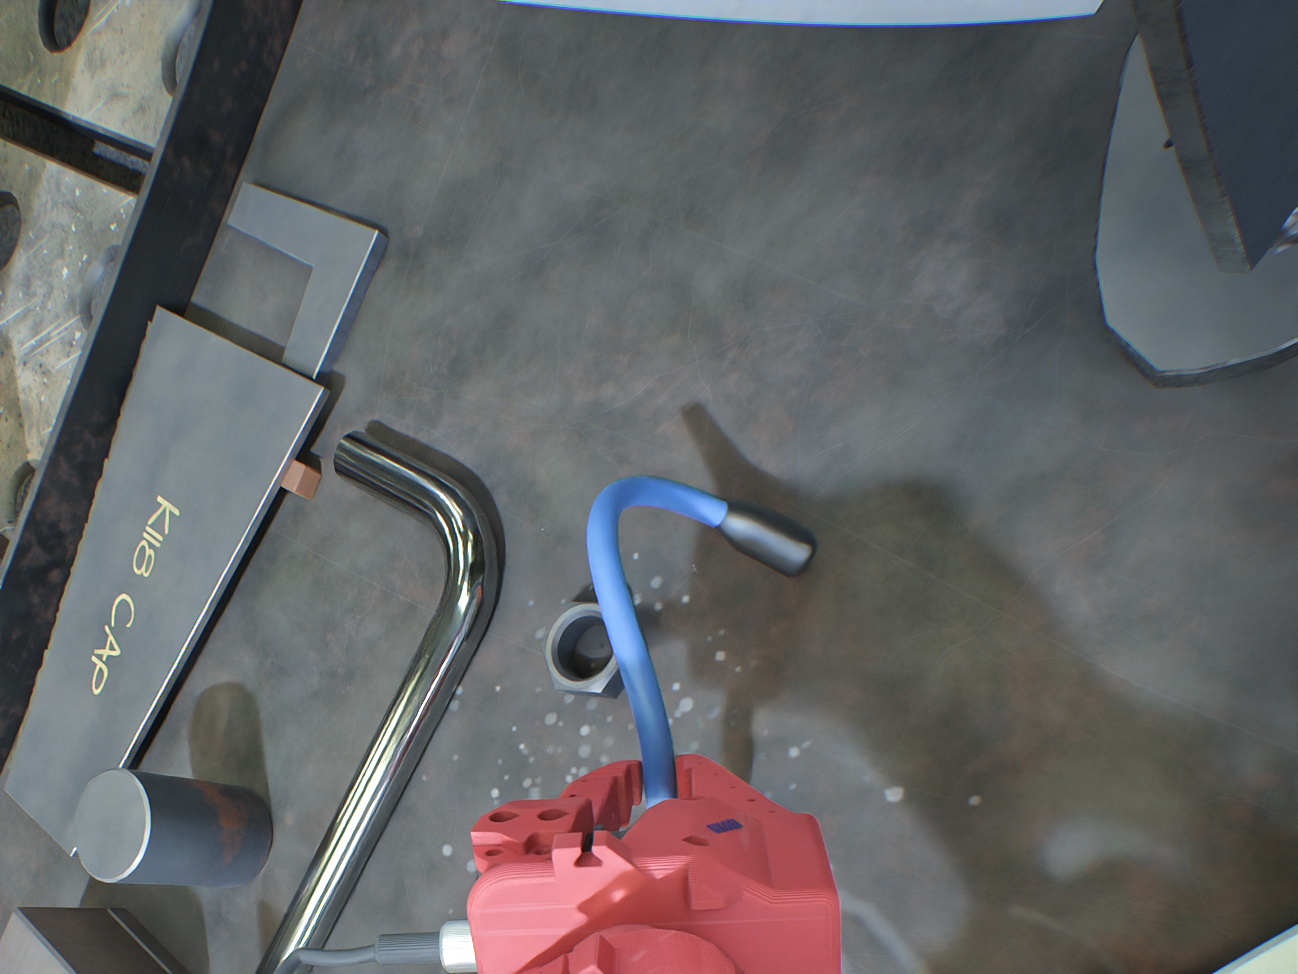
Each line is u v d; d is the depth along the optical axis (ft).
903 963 1.084
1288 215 0.924
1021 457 1.053
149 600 1.671
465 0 1.460
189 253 1.695
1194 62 0.666
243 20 1.582
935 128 1.119
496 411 1.395
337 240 1.530
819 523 1.155
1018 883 1.032
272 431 1.541
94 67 2.169
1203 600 0.969
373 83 1.543
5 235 2.337
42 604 1.833
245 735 1.617
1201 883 0.957
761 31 1.228
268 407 1.548
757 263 1.211
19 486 2.269
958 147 1.106
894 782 1.098
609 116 1.328
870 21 1.162
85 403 1.703
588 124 1.343
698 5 1.270
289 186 1.626
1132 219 0.994
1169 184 0.984
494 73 1.427
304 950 0.805
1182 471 0.984
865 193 1.152
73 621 1.773
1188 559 0.977
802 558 1.116
